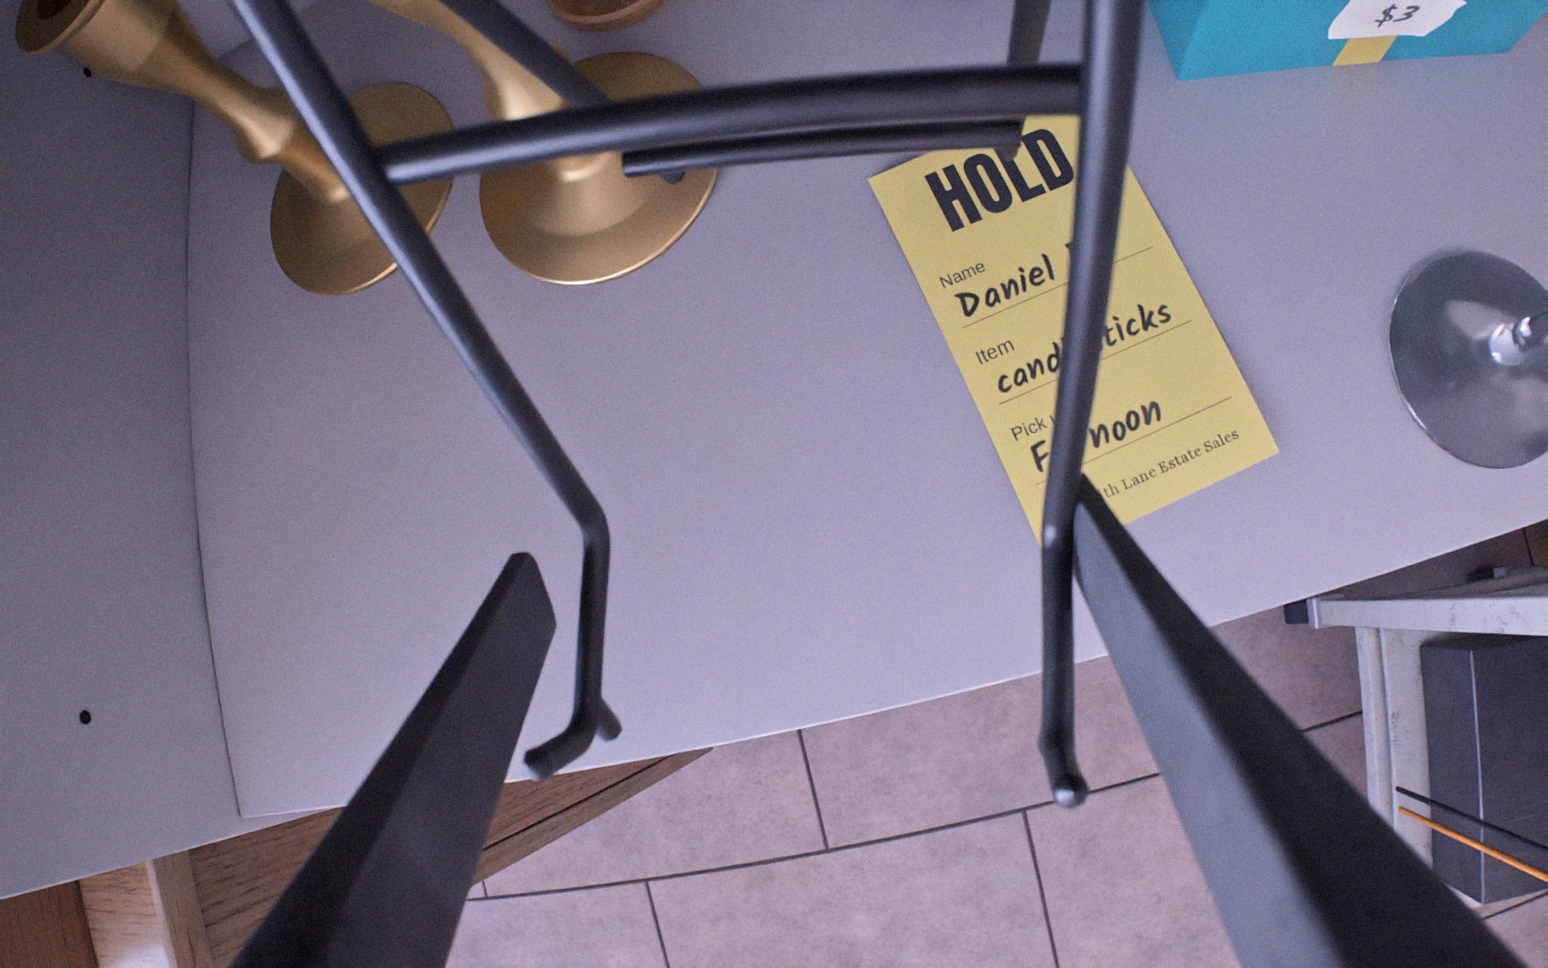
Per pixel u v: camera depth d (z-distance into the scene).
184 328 0.309
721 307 0.266
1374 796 0.769
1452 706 0.693
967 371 0.250
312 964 0.065
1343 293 0.232
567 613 0.263
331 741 0.273
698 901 1.072
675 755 0.891
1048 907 0.994
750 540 0.255
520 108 0.222
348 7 0.316
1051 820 1.009
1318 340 0.232
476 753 0.102
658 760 0.838
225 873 0.308
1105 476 0.238
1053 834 1.006
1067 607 0.121
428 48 0.304
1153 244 0.244
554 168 0.262
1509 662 0.650
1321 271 0.234
